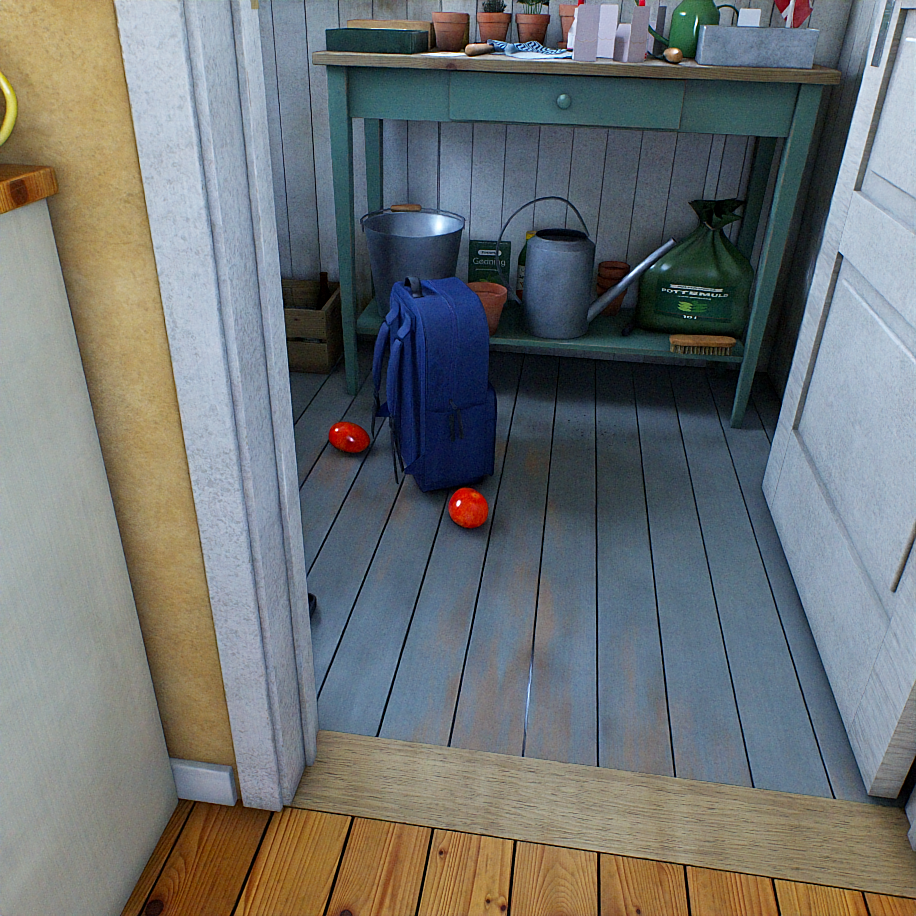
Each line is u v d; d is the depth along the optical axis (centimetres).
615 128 187.9
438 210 232.4
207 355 79.7
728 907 103.1
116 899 98.9
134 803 101.2
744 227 225.3
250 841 109.5
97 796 92.1
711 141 223.6
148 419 85.8
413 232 235.5
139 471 89.3
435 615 150.3
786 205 189.4
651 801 116.3
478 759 122.0
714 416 225.5
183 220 73.3
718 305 215.7
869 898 104.6
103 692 91.3
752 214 223.3
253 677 100.9
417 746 123.8
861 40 194.0
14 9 67.7
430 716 129.3
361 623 147.9
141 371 83.0
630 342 218.2
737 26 189.6
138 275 77.8
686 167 227.7
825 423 152.3
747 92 180.4
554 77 183.7
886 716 113.7
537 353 261.2
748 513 183.3
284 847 108.9
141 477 89.6
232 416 83.2
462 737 125.8
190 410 83.1
